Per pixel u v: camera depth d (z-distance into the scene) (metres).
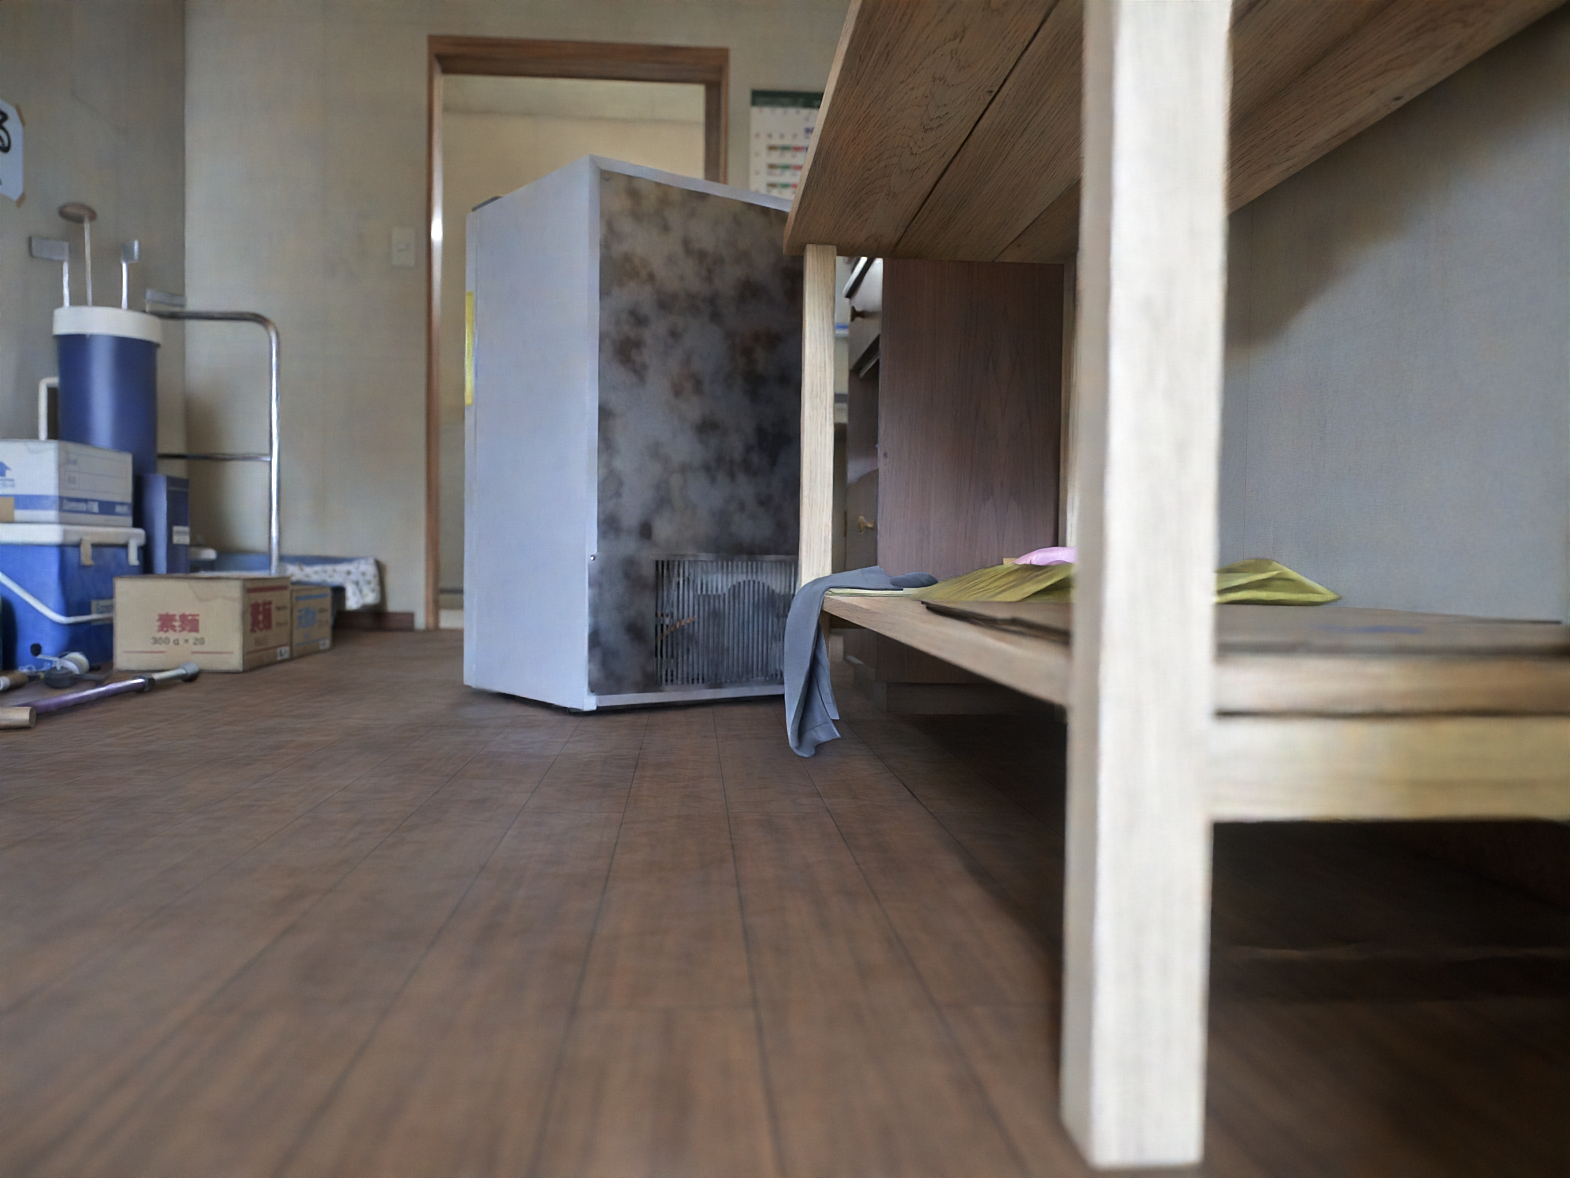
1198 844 0.527
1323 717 0.558
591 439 1.940
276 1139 0.545
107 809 1.229
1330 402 1.308
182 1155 0.529
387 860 1.042
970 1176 0.521
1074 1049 0.555
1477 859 1.047
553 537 2.023
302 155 4.068
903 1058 0.643
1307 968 0.797
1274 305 1.436
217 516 4.089
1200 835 0.527
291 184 4.068
